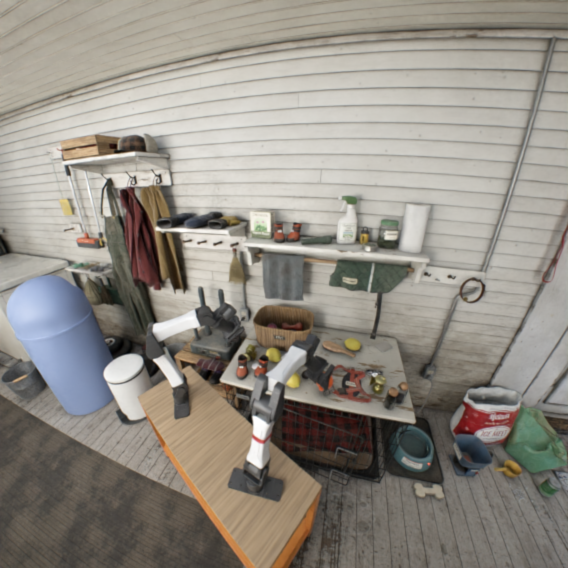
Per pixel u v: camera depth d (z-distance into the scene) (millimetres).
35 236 2081
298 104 1077
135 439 1401
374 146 1070
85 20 698
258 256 1354
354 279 1235
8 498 1010
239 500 714
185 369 1269
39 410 1519
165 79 1176
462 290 1232
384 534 983
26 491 1053
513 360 1280
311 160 1175
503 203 1008
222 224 1204
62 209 1747
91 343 1483
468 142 958
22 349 1672
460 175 1021
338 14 761
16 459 1194
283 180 1251
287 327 1486
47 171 1688
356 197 1189
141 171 1433
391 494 1141
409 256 1040
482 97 872
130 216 1466
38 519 952
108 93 1289
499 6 637
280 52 1000
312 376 926
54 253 2101
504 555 863
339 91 1014
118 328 2272
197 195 1424
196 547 934
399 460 1282
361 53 928
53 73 1053
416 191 1103
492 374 1383
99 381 1553
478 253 1133
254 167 1262
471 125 928
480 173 987
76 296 1385
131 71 1166
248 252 1292
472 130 932
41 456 1230
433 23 773
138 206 1475
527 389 1325
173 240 1621
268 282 1392
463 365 1412
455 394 1521
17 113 1517
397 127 1012
